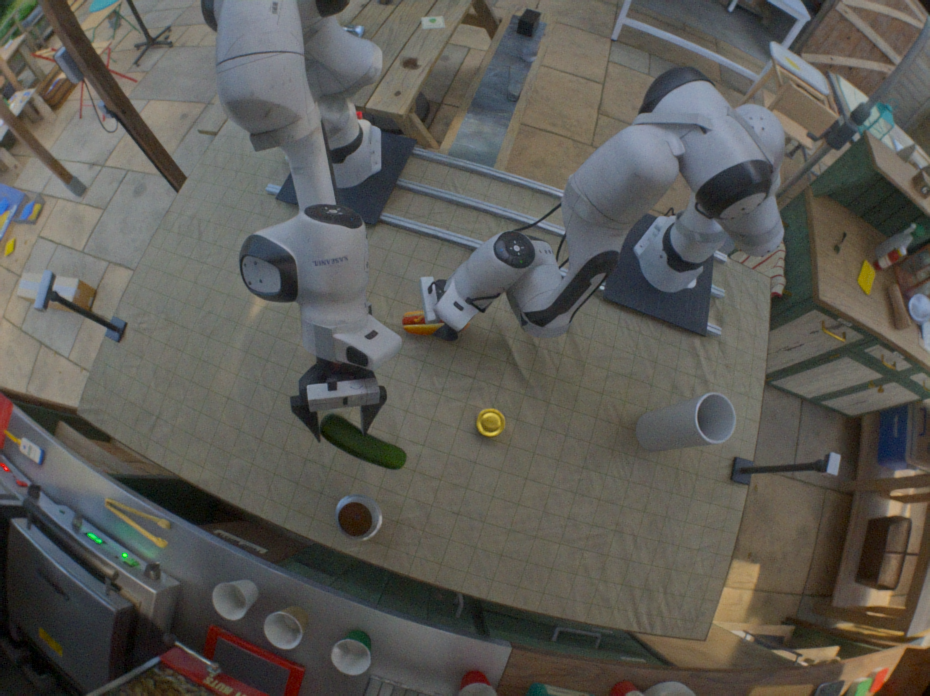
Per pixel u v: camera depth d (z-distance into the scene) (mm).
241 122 438
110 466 1235
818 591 1636
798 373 1595
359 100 1364
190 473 885
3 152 1868
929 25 371
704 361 1007
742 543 1716
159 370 944
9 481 718
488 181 1113
